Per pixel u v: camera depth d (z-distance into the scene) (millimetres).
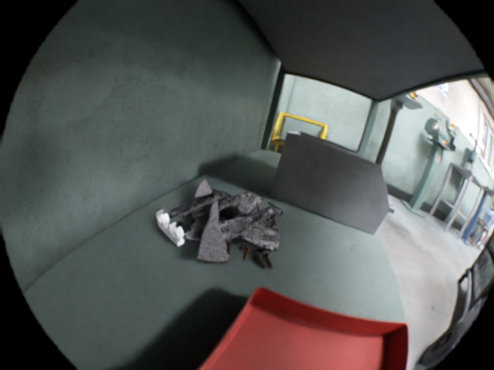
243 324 145
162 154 358
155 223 270
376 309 164
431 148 1093
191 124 420
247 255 262
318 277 237
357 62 385
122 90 185
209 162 594
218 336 125
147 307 128
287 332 140
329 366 85
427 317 174
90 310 73
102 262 149
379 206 355
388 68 306
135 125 250
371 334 117
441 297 219
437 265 434
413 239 693
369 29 177
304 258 277
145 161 312
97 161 191
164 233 256
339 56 402
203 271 211
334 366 83
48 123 67
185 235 244
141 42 156
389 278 230
